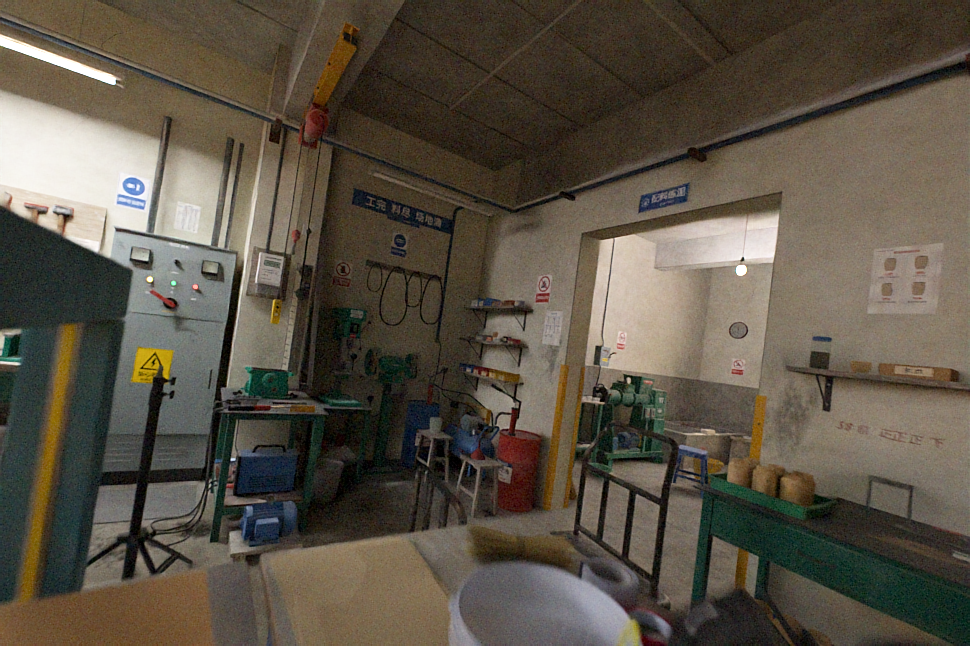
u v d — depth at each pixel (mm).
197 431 2940
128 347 2710
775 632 271
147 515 2398
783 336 2111
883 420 1765
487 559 920
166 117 2950
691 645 266
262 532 2086
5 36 2098
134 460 2767
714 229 5364
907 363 1727
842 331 1917
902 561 1190
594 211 3305
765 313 6444
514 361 3909
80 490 558
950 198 1685
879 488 1749
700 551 1672
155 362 2790
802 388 2016
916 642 254
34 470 533
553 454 3331
